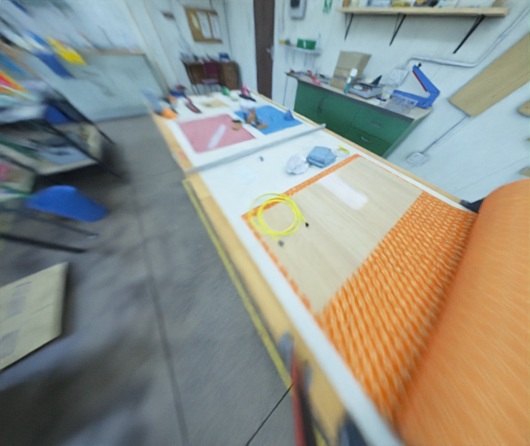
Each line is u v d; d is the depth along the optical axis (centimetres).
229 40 322.1
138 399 76.1
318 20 171.4
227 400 77.3
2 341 83.5
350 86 142.1
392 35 131.6
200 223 143.5
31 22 194.9
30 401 74.0
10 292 97.7
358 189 57.1
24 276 107.5
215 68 290.7
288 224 45.0
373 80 135.0
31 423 70.1
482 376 16.0
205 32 292.1
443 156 143.3
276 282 34.9
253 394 79.0
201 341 91.0
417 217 50.0
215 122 87.5
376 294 34.3
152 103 89.3
